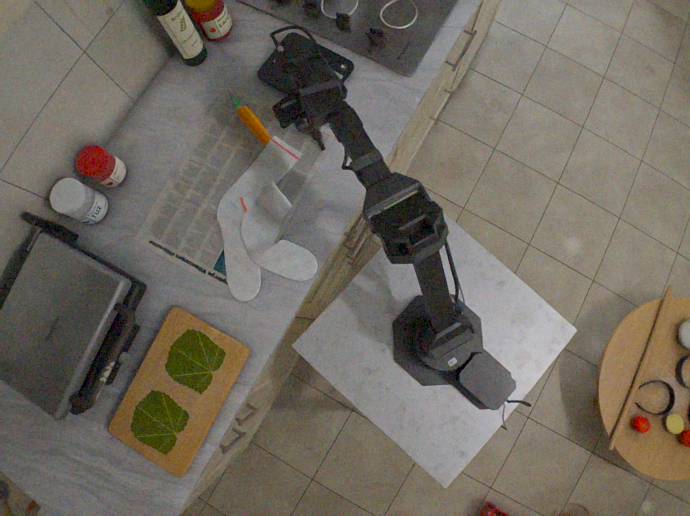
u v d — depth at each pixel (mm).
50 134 750
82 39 705
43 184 794
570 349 1645
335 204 857
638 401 1380
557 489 1546
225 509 1582
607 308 1668
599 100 1840
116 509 760
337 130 631
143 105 918
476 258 933
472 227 1753
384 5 932
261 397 1190
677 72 1857
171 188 876
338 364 903
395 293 926
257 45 934
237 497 1590
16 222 774
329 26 927
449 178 1796
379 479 1585
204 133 897
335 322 920
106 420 794
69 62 706
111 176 835
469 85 1874
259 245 829
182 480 768
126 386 805
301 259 836
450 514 1548
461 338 767
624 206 1745
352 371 899
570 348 1646
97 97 812
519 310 909
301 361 1680
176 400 776
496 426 866
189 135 898
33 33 611
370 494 1575
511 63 1889
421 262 591
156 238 858
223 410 791
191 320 803
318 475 1596
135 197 877
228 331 818
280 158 866
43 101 699
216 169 880
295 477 1598
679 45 1886
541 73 1874
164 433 765
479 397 828
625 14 1927
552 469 1562
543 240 1731
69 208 773
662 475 1325
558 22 1925
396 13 927
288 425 1636
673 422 1324
